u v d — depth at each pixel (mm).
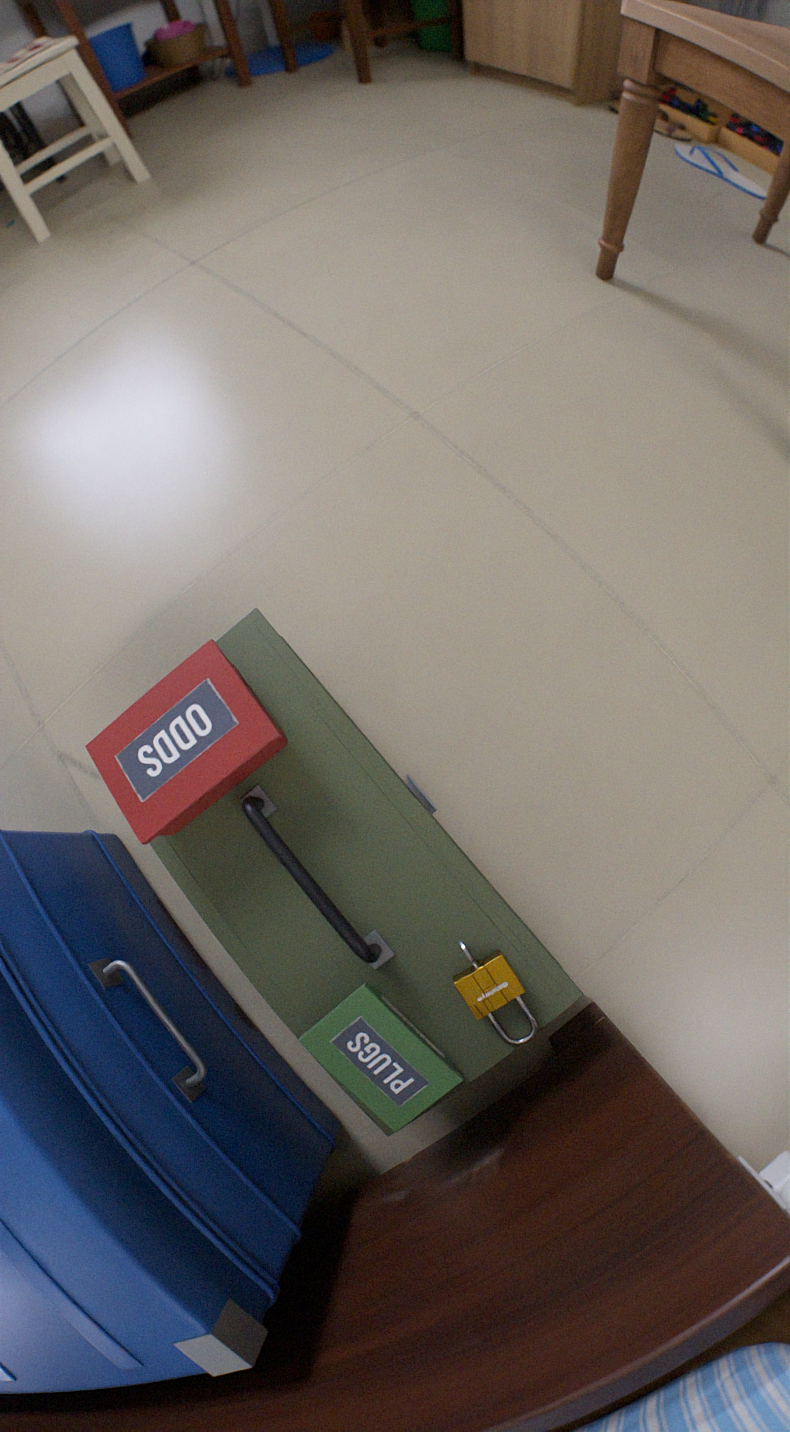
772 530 573
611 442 617
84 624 647
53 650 646
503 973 369
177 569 645
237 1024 503
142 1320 182
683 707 549
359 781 424
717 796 527
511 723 567
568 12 563
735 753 532
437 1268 256
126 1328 180
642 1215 200
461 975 379
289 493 648
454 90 892
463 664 584
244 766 406
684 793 532
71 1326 181
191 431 688
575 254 696
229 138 917
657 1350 112
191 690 401
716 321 645
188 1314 184
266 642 453
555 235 710
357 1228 360
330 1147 446
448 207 749
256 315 726
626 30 271
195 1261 223
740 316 644
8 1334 178
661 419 618
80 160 778
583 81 760
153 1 734
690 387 624
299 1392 176
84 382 744
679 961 499
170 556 650
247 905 415
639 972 502
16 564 683
